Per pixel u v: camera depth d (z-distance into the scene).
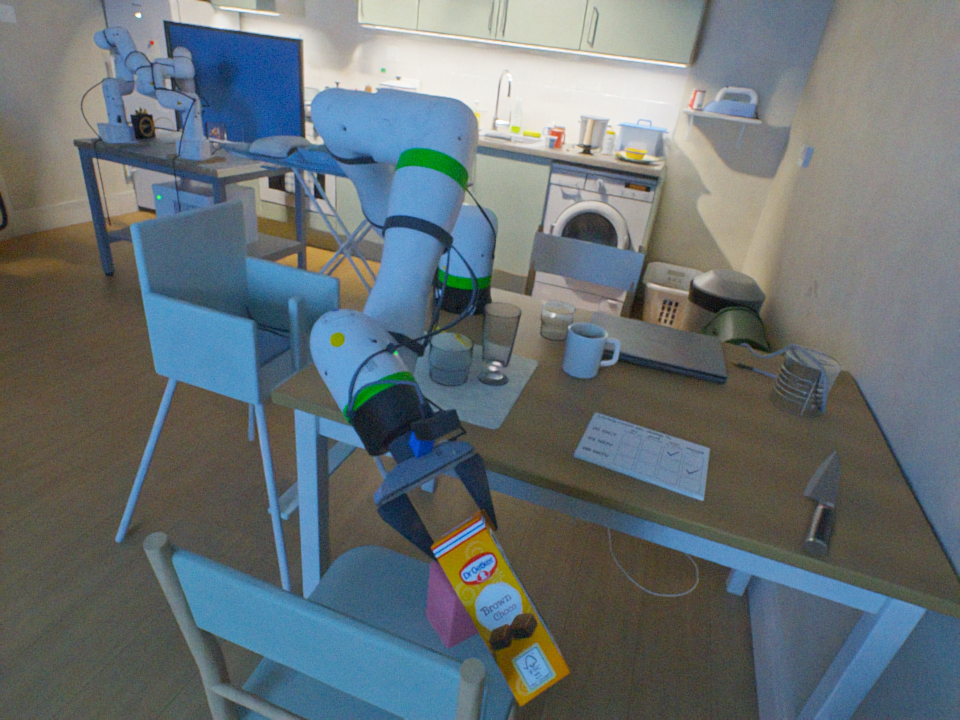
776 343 2.237
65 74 3.571
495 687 0.874
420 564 1.068
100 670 1.267
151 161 2.713
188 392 2.259
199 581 0.581
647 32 3.023
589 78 3.483
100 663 1.280
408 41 3.740
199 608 0.617
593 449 0.955
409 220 0.895
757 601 1.590
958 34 1.307
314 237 3.998
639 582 1.676
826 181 2.135
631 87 3.429
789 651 1.329
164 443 1.970
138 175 4.135
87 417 2.045
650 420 1.073
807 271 2.064
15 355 2.344
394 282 0.884
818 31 3.040
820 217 2.084
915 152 1.373
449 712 0.543
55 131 3.600
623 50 3.093
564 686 1.364
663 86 3.373
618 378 1.208
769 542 0.815
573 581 1.650
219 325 1.251
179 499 1.748
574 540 1.796
